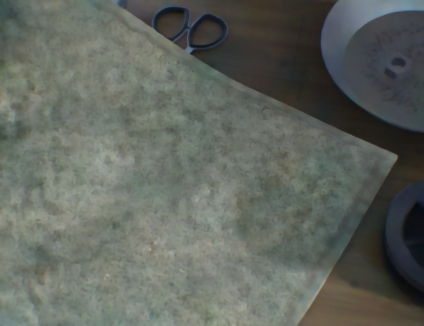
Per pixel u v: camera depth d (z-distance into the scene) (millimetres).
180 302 636
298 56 764
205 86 736
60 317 647
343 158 703
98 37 727
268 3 796
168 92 732
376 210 683
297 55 764
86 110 724
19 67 729
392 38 758
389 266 649
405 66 731
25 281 645
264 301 637
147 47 737
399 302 642
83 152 699
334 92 743
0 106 725
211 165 696
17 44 729
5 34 732
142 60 734
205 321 633
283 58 763
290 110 726
